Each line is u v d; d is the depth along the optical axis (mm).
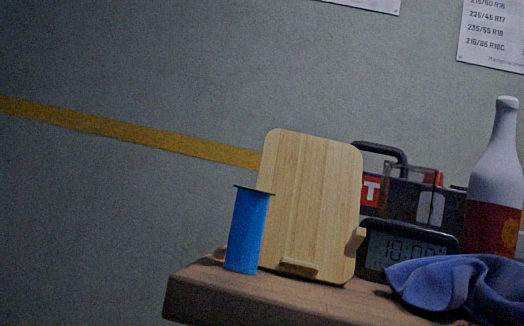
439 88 1122
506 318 514
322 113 1149
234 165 1161
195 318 459
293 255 606
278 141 679
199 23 1206
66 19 1251
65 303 1179
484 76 1112
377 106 1135
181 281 464
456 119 1110
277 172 657
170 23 1215
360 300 547
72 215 1198
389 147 861
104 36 1234
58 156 1218
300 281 586
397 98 1131
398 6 1149
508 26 1113
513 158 693
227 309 456
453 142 1106
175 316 461
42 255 1198
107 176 1197
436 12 1139
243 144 1164
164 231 1167
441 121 1114
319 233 622
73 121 1221
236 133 1169
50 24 1256
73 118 1221
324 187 652
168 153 1184
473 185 707
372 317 473
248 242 554
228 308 456
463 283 516
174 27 1213
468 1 1130
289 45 1174
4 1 1280
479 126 1103
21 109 1241
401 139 1121
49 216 1205
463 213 785
